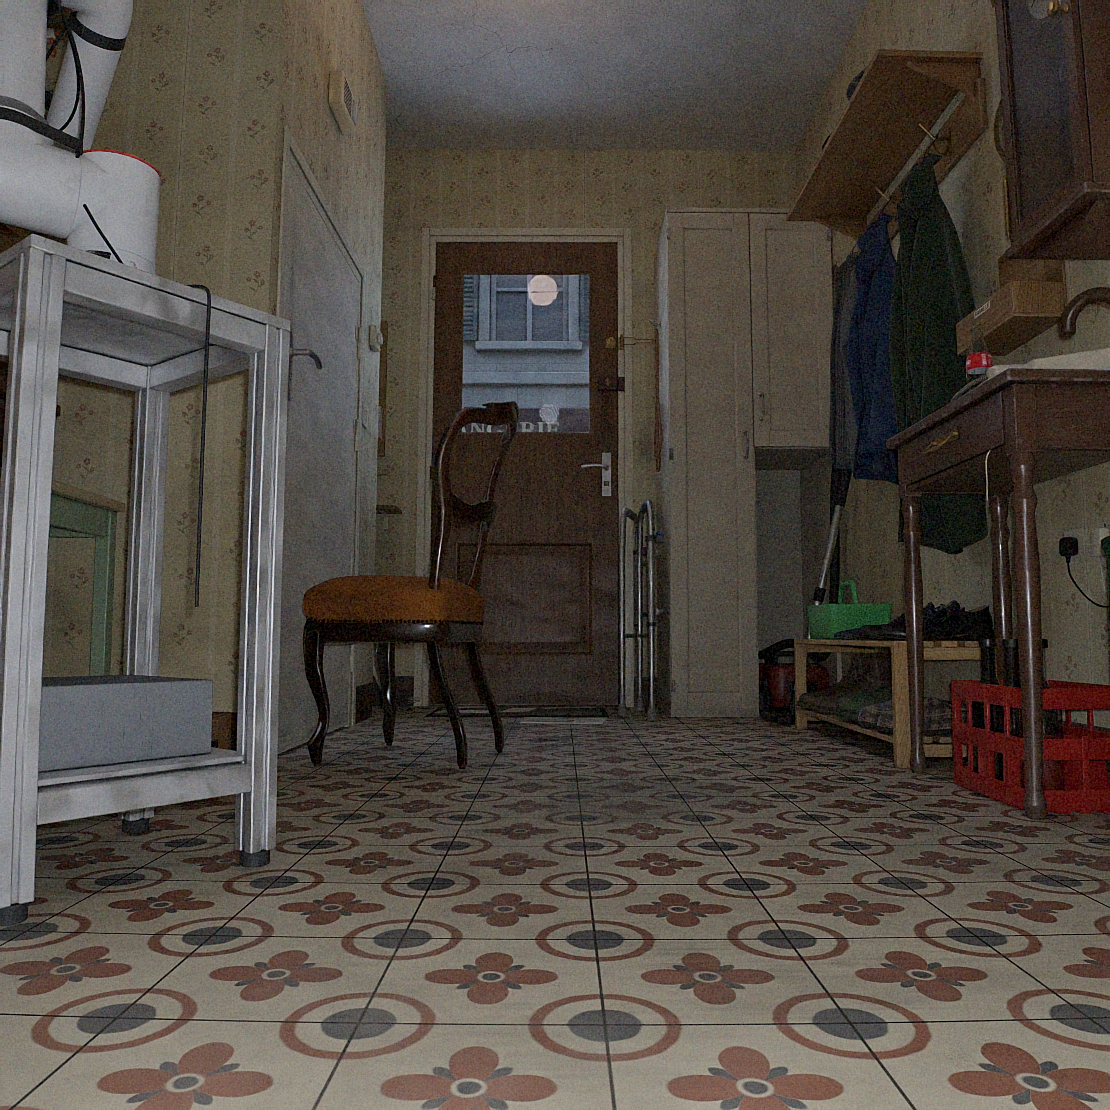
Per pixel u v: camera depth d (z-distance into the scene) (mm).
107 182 1164
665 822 1460
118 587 2049
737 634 3331
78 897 1017
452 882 1103
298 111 2325
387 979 788
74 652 2036
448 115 3732
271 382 1216
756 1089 595
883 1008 724
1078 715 1796
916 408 2275
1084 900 1012
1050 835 1345
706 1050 653
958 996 746
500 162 3995
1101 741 1509
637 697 3597
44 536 961
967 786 1735
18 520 939
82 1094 578
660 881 1110
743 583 3340
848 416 2881
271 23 2169
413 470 3874
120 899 1013
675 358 3415
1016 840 1315
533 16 3116
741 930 923
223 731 1935
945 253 2247
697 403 3407
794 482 3860
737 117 3738
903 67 2230
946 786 1792
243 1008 721
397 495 3865
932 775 1934
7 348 1229
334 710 2749
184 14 2172
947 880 1105
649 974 803
